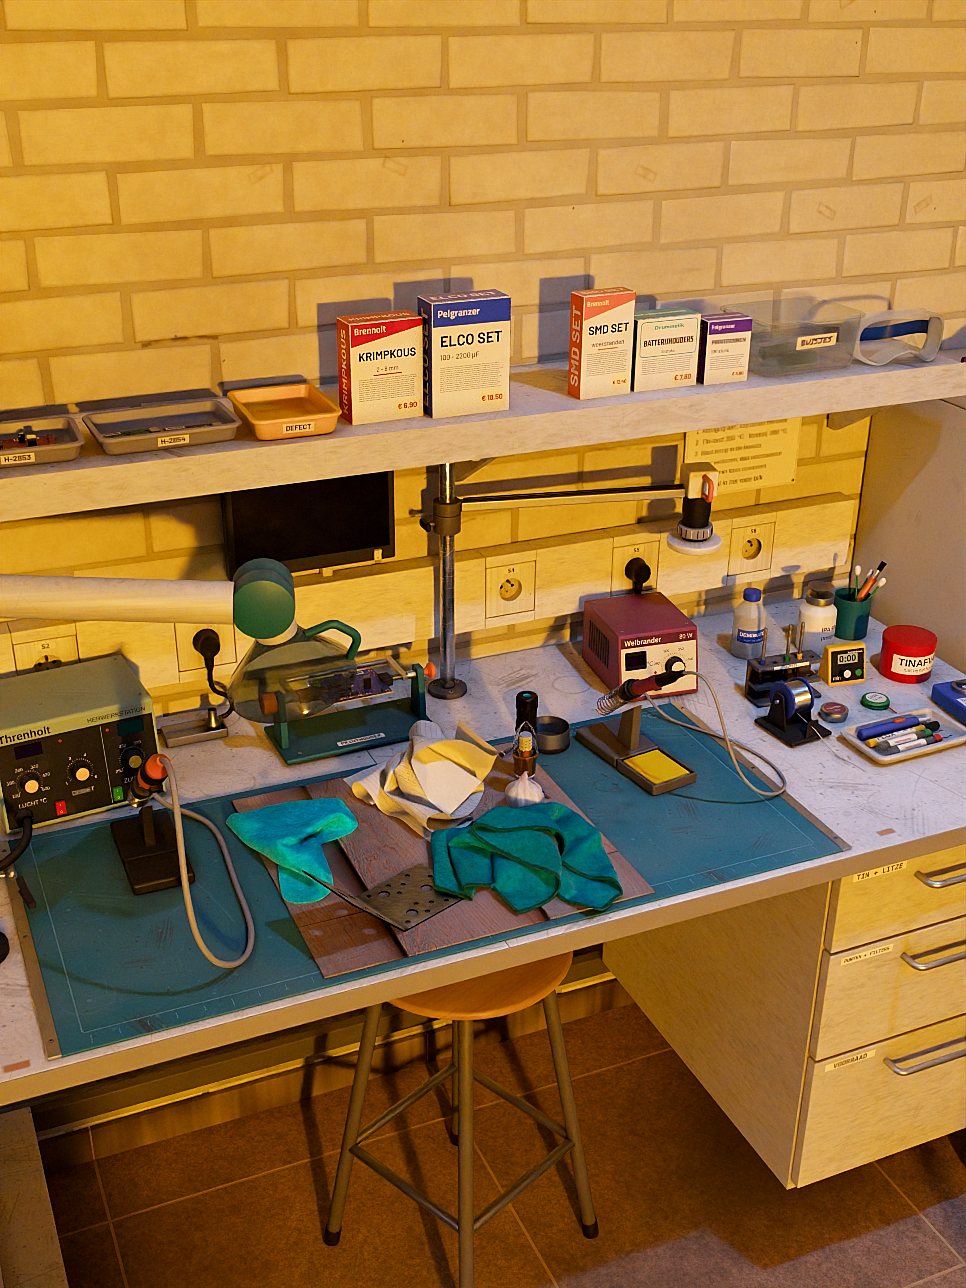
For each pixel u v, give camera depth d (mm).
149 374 1917
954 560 2295
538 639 2348
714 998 2231
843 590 2399
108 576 2010
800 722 2105
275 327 1958
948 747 2056
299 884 1734
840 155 2203
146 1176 2375
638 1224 2292
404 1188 2091
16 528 1932
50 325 1841
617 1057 2638
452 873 1749
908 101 2209
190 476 1728
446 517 2063
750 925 2091
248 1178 2373
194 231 1865
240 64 1803
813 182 2205
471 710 2151
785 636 2390
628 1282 2192
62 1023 1516
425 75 1900
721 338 2012
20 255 1791
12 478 1644
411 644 2253
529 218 2042
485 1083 2287
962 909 1986
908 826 1873
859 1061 2035
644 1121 2494
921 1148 2441
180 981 1578
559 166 2028
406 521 2164
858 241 2277
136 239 1841
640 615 2209
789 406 2039
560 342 2141
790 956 2003
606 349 1949
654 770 1962
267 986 1572
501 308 1855
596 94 2006
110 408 1917
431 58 1894
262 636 1496
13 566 1950
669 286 2175
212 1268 2211
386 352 1832
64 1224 2285
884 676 2258
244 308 1931
